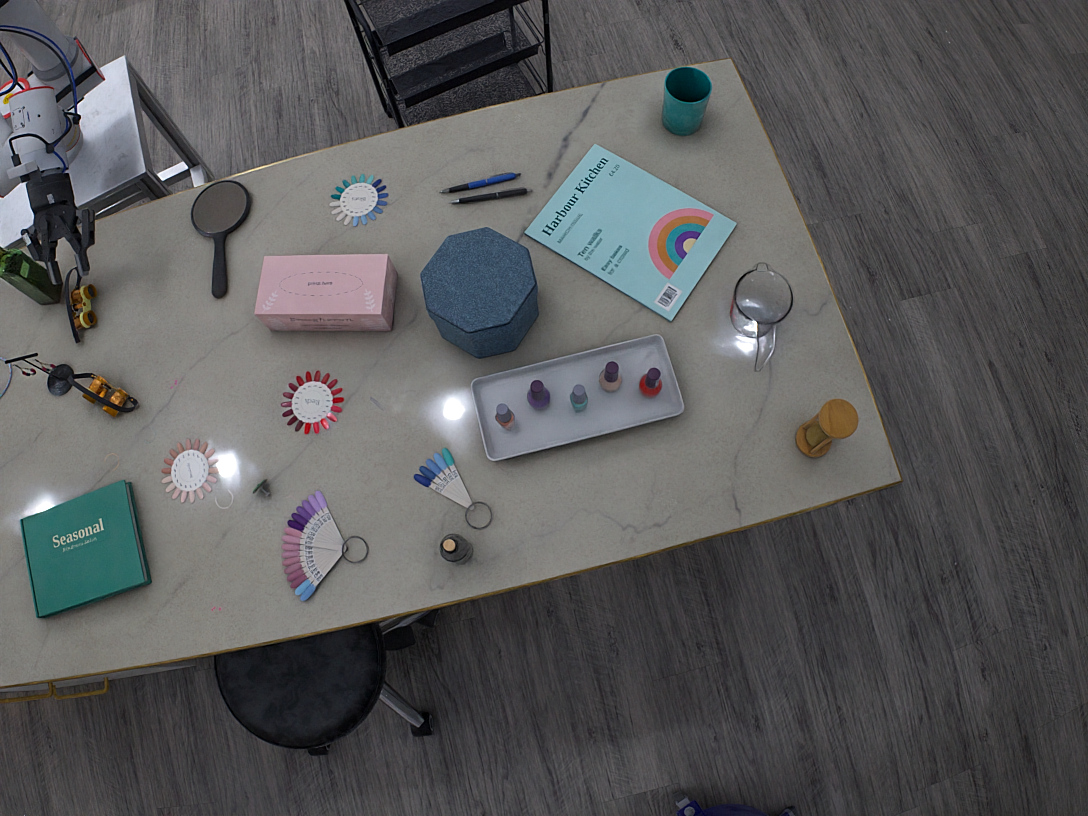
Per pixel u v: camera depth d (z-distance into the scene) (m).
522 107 1.299
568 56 2.277
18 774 1.716
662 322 1.167
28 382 1.200
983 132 2.136
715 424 1.116
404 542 1.089
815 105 2.184
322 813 1.679
